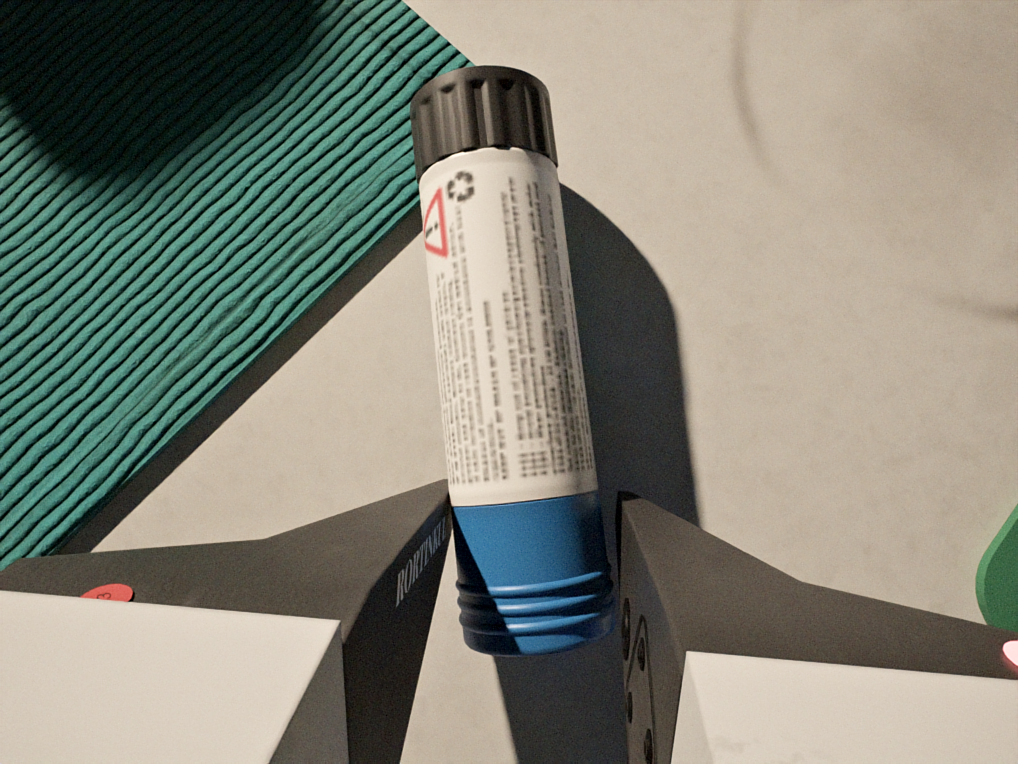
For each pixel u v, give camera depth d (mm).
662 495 122
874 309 126
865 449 122
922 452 122
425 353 128
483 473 99
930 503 120
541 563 96
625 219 131
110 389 127
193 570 66
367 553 74
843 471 122
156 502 125
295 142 134
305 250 130
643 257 130
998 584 115
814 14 137
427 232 111
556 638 95
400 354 128
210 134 135
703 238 130
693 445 123
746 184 131
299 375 128
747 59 136
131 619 55
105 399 126
